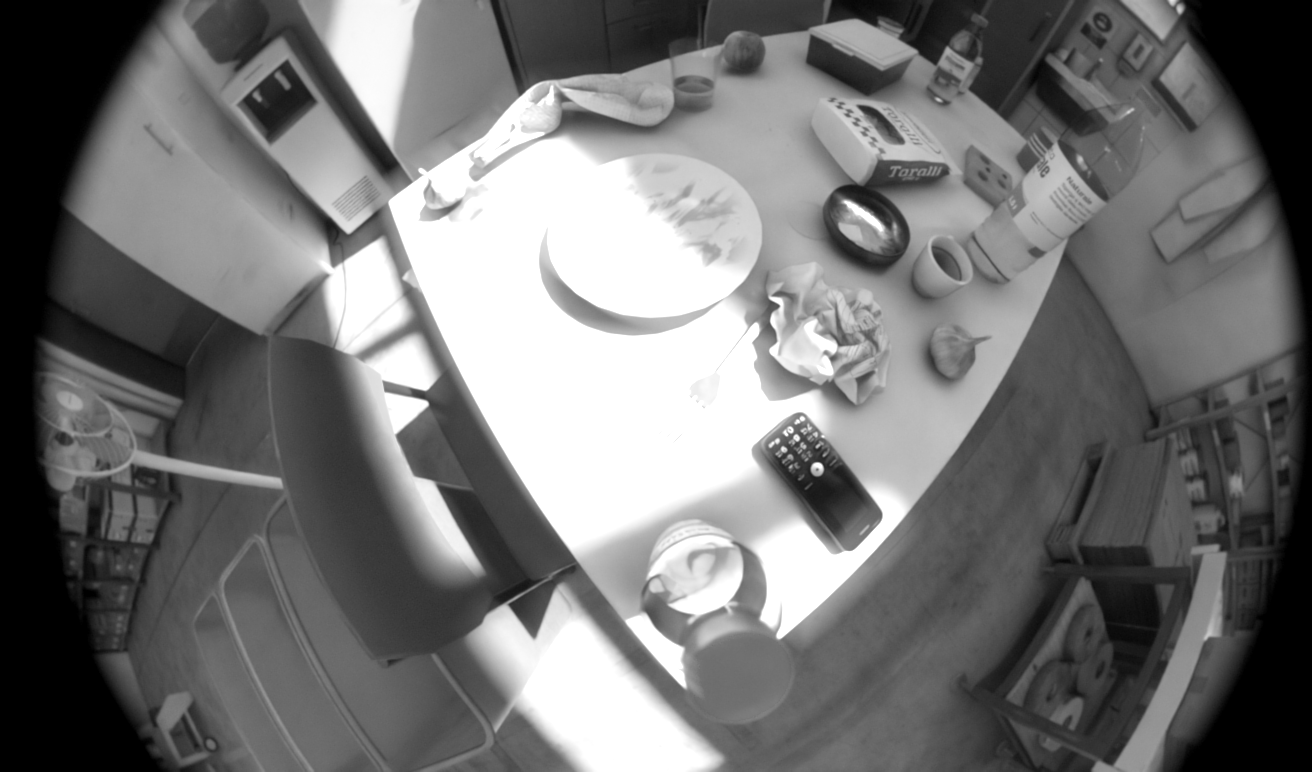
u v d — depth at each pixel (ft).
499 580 2.184
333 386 1.187
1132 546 1.753
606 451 1.007
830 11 3.501
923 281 1.082
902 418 1.037
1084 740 0.805
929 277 1.044
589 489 0.977
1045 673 1.827
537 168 1.315
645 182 1.240
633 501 0.970
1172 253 2.035
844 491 0.935
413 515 1.266
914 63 1.799
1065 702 1.648
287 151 2.489
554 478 0.984
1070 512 3.056
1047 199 0.742
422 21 2.115
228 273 2.495
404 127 3.044
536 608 2.357
